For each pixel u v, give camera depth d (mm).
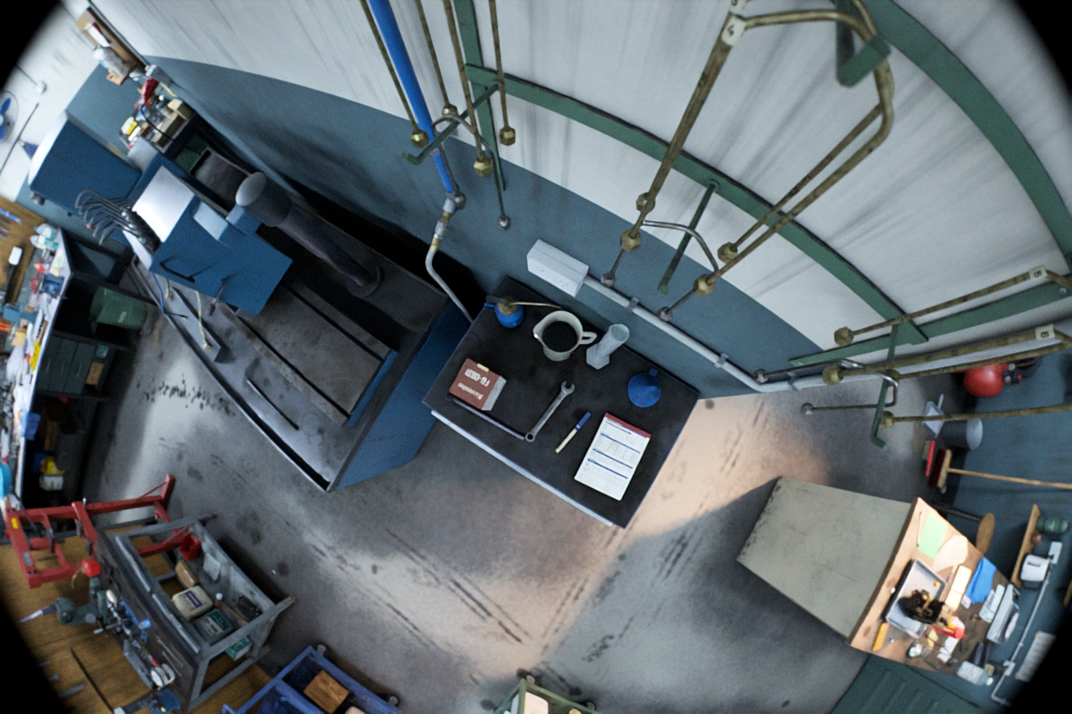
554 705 1414
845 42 76
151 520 1667
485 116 424
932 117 125
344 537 1735
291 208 692
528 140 436
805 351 478
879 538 914
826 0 117
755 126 239
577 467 944
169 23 461
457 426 975
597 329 1049
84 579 830
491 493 1782
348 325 1035
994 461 1277
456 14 276
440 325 1163
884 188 198
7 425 946
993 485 1208
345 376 1004
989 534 1006
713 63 133
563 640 1609
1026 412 122
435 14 290
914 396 1801
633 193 421
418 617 1643
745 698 1460
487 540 1732
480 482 1794
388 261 1131
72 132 474
